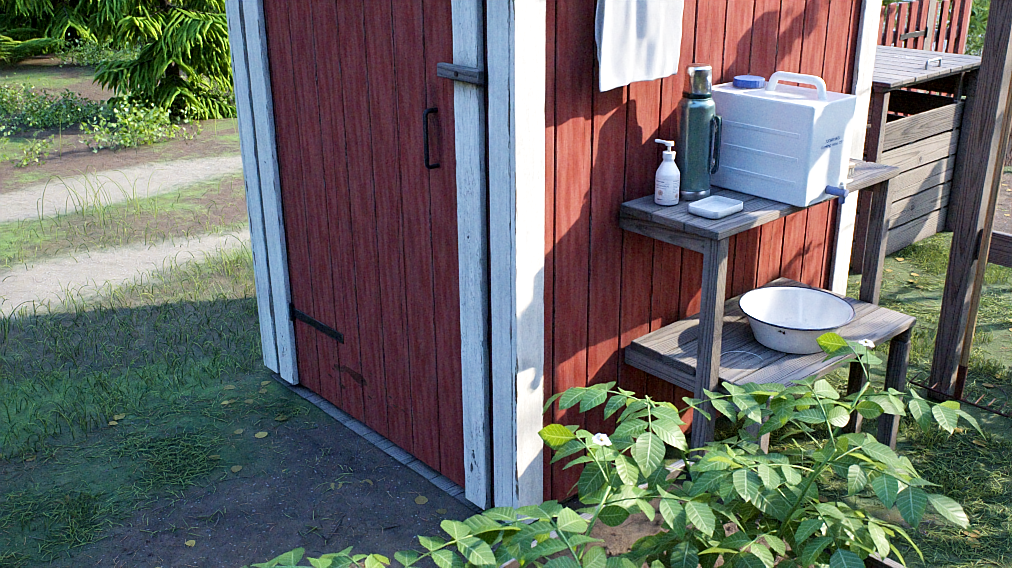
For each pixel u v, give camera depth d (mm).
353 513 2822
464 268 2559
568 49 2358
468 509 2837
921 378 3561
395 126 2674
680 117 2558
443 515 2809
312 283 3243
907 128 4546
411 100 2589
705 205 2558
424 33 2478
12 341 3900
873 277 3001
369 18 2639
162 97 7754
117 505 2865
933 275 4503
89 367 3710
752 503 1605
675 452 3120
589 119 2470
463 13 2313
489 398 2670
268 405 3424
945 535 2697
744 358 2676
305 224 3179
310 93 2956
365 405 3183
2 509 2854
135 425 3301
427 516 2809
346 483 2961
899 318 2915
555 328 2596
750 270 3143
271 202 3263
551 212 2469
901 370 2966
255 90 3154
